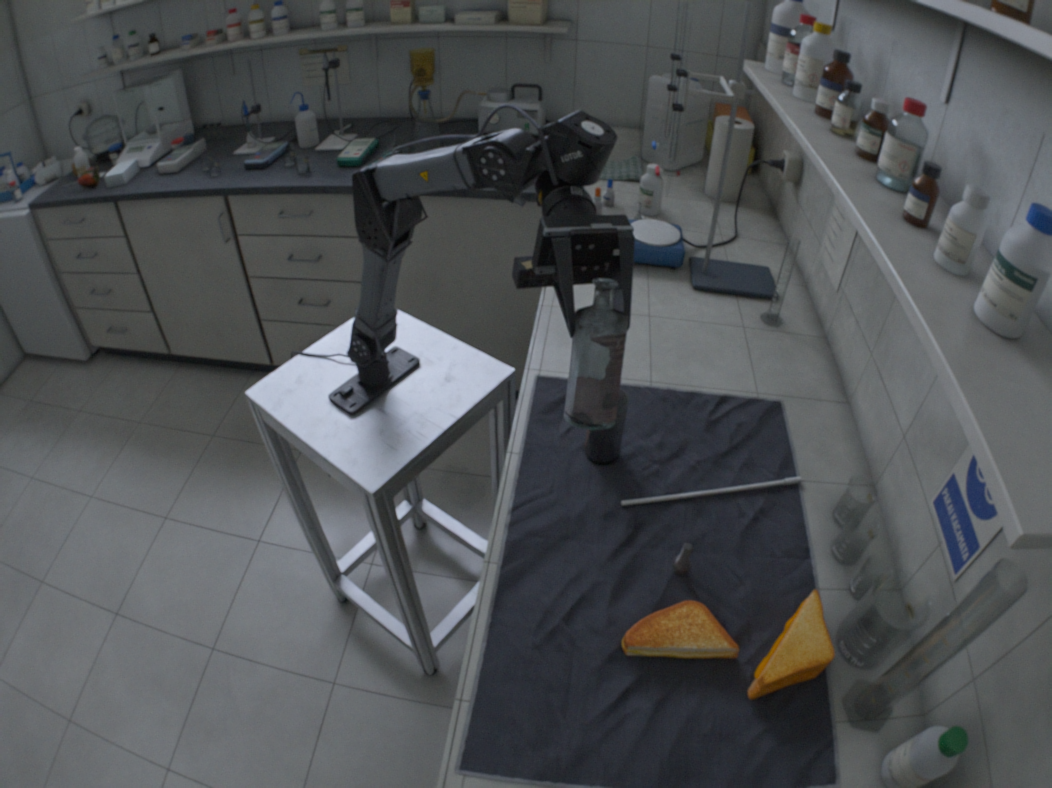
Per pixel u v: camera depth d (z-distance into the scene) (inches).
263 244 74.46
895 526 32.02
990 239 24.47
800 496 35.15
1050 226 16.12
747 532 33.27
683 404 40.98
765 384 42.74
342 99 84.54
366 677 59.09
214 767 49.22
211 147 80.44
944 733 19.15
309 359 47.08
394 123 83.48
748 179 71.08
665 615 28.18
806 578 30.87
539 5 67.58
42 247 78.19
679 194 66.15
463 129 80.83
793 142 57.49
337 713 55.71
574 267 25.78
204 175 71.87
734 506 34.65
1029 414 15.90
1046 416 15.83
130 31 72.78
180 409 87.59
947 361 17.77
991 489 14.29
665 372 43.43
